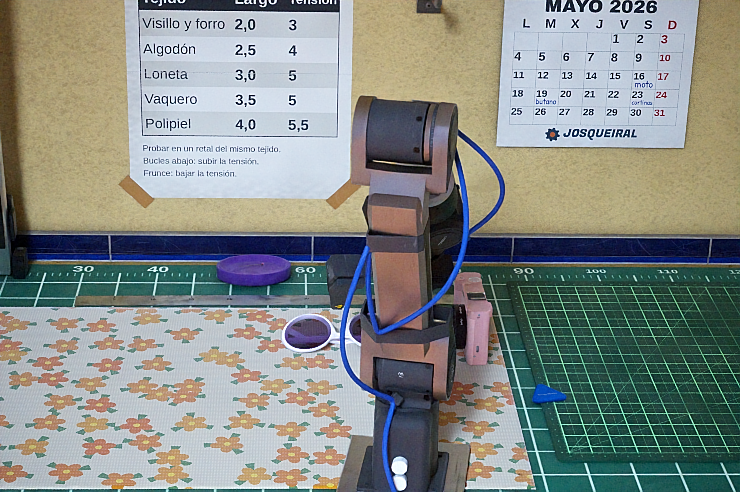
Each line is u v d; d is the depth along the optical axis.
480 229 2.355
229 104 2.265
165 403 1.930
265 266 2.273
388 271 1.616
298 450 1.839
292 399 1.947
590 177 2.332
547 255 2.360
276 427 1.885
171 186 2.306
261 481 1.777
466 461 1.809
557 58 2.256
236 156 2.294
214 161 2.295
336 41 2.238
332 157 2.301
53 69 2.235
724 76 2.284
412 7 2.226
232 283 2.238
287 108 2.271
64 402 1.926
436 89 2.272
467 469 1.811
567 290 2.248
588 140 2.304
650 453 1.850
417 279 1.616
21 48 2.222
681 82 2.278
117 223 2.325
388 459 1.728
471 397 1.963
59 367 2.006
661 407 1.949
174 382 1.978
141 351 2.051
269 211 2.329
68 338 2.079
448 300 2.213
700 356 2.075
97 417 1.895
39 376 1.983
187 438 1.857
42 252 2.321
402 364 1.715
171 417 1.900
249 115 2.272
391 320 1.667
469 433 1.884
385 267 1.612
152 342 2.074
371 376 1.721
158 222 2.327
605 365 2.045
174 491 1.756
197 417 1.902
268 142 2.288
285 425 1.890
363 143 1.555
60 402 1.926
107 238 2.318
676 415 1.932
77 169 2.291
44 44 2.221
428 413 1.731
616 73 2.269
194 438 1.857
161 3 2.206
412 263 1.601
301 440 1.859
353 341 2.063
